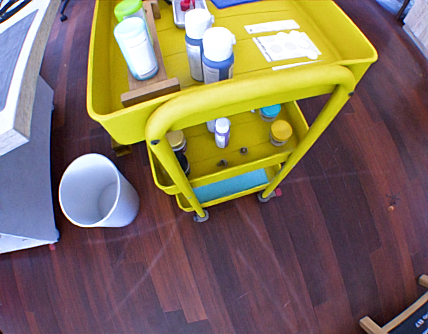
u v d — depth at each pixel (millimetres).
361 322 771
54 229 819
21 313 753
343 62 240
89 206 881
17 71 154
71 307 805
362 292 844
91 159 774
